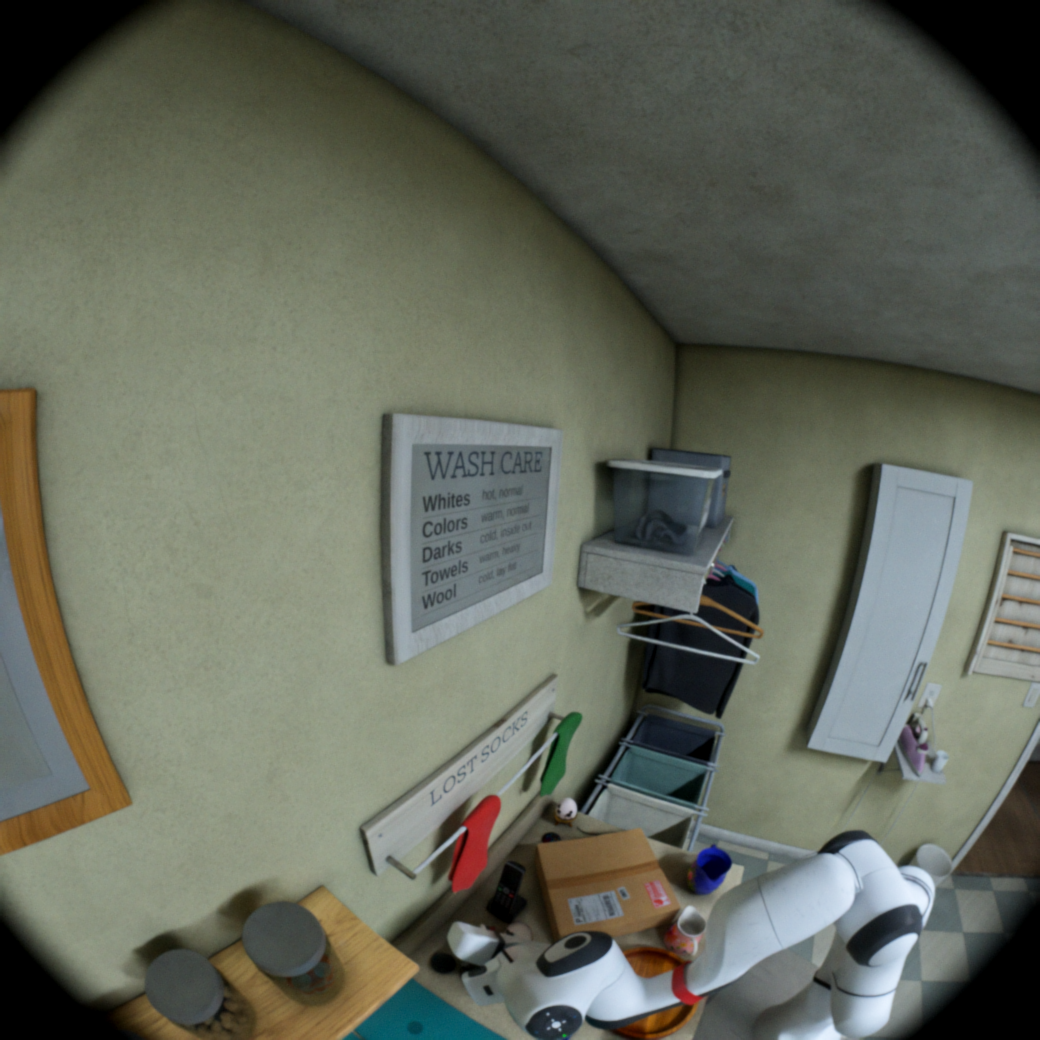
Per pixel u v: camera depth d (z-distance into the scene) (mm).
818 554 1434
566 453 871
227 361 297
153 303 228
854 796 1363
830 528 1395
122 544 244
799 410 1401
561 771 936
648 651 1503
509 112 399
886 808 1263
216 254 259
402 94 348
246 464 334
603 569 985
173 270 232
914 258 492
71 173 129
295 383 360
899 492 1131
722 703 1350
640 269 925
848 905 268
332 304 373
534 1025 282
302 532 397
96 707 222
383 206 388
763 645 1597
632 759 1618
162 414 258
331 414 403
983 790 960
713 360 1556
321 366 381
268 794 375
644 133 415
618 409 1102
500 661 774
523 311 659
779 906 302
